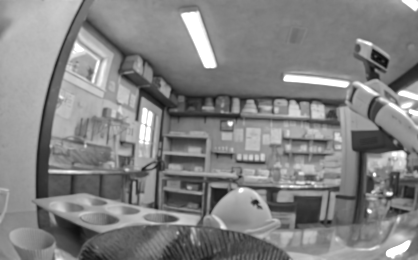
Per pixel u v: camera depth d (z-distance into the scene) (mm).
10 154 278
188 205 3724
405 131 299
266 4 1423
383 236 226
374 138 518
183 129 4299
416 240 134
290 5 1362
